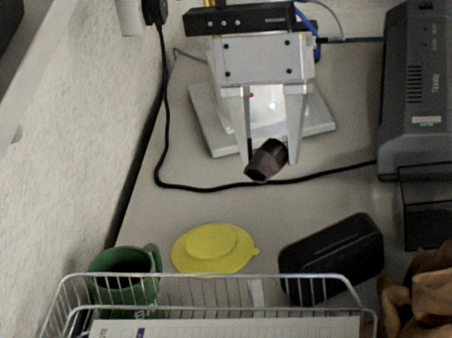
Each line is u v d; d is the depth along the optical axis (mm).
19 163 1316
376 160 1588
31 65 497
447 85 1590
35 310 1352
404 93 1597
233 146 1698
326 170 1616
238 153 1704
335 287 1412
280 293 1446
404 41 1707
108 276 1316
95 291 1388
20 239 1313
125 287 1464
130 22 1707
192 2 2185
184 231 1584
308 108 1728
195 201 1632
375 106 1730
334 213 1550
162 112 1831
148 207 1642
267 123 1720
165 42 1976
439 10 1754
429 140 1514
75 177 1503
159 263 1467
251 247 1525
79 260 1510
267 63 1349
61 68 1462
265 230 1551
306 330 1244
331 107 1751
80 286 1511
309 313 1406
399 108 1576
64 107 1469
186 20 1317
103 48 1634
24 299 1319
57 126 1442
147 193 1669
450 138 1504
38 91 1381
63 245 1452
